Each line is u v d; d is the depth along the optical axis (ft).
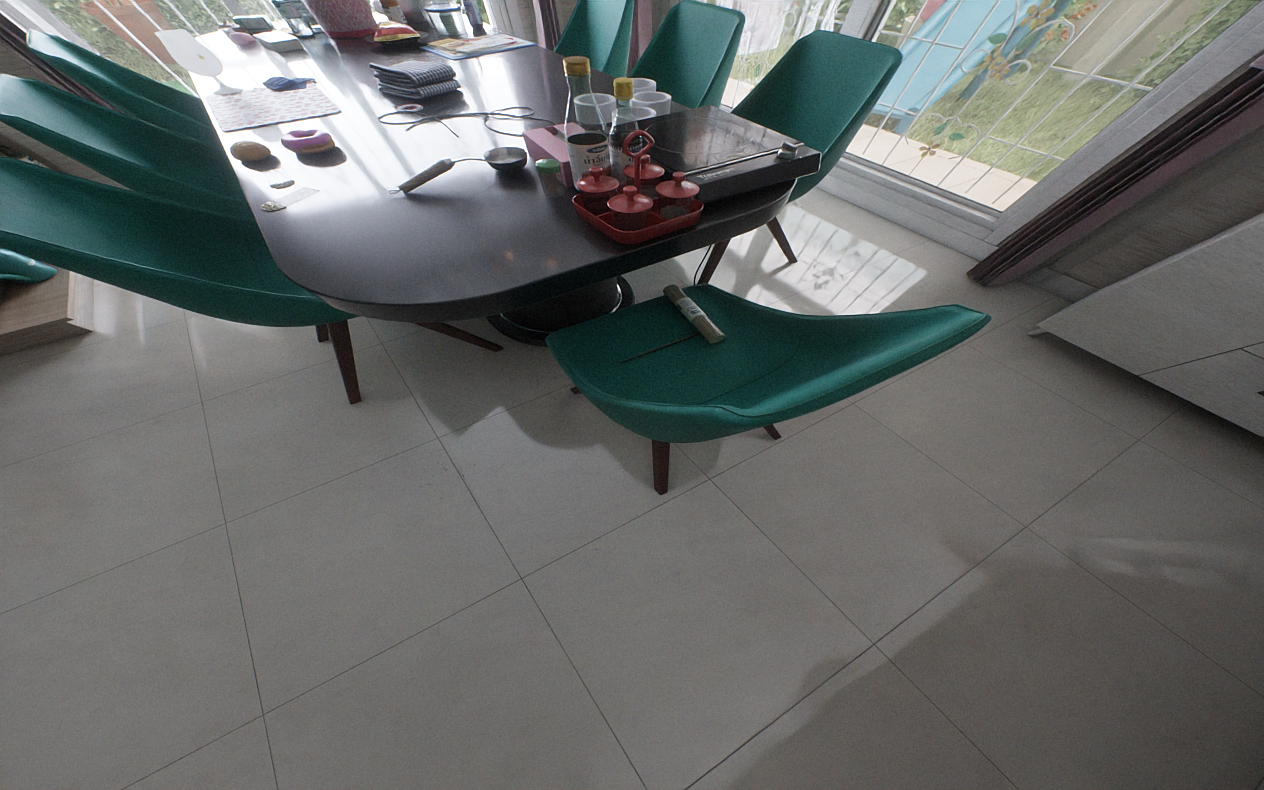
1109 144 3.882
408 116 3.149
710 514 3.400
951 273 5.336
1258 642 2.828
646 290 5.161
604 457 3.728
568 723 2.584
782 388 2.297
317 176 2.561
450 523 3.366
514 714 2.613
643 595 3.030
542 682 2.713
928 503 3.447
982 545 3.235
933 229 5.692
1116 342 3.897
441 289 1.882
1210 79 3.235
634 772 2.444
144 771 2.459
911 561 3.165
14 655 2.822
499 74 3.749
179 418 4.014
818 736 2.539
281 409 4.073
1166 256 4.099
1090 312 3.903
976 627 2.892
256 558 3.205
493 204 2.342
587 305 4.174
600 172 1.963
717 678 2.721
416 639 2.867
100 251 2.286
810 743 2.520
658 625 2.911
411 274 1.951
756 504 3.450
